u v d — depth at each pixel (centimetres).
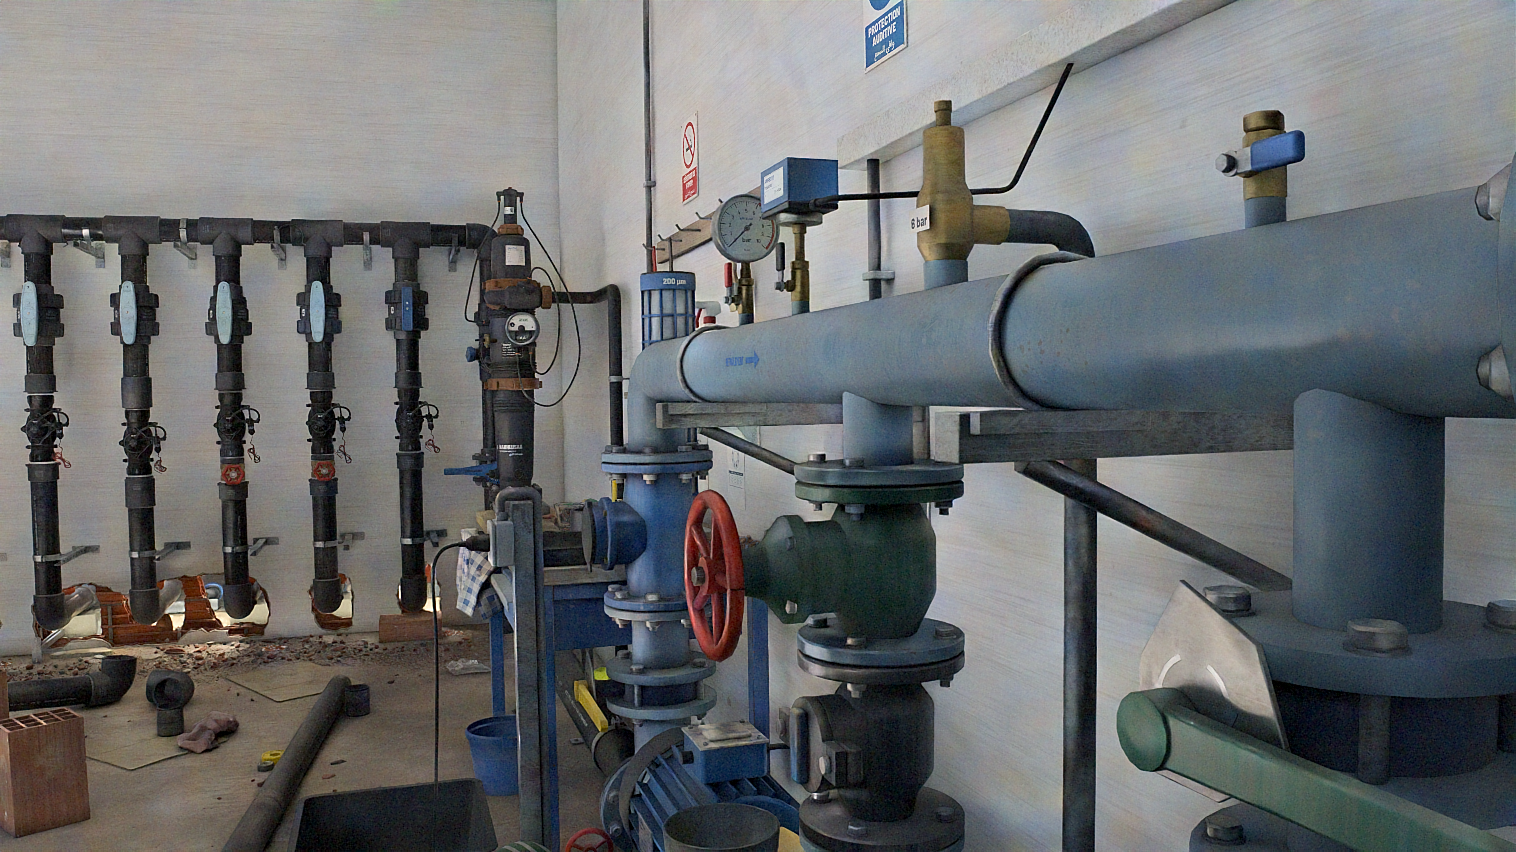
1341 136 103.1
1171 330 64.7
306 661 483.5
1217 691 51.3
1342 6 102.2
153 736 373.1
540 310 569.1
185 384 514.5
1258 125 63.3
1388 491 54.3
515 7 560.6
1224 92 117.9
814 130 231.9
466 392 557.8
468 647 509.4
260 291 524.5
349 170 536.4
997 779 167.2
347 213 536.7
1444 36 91.9
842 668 110.4
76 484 499.8
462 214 554.9
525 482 450.1
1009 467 162.3
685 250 326.8
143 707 410.0
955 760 179.8
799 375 124.9
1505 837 88.0
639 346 396.5
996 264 164.3
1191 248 65.8
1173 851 128.6
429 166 548.9
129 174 503.8
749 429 270.9
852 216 214.3
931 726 115.8
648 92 366.5
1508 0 86.0
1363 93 100.4
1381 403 53.9
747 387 145.3
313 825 258.5
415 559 527.3
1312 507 57.0
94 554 503.0
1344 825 41.6
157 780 330.5
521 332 439.4
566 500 569.0
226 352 497.2
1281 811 44.8
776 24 252.3
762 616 252.5
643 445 208.4
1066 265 79.9
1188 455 125.3
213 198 516.3
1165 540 91.0
